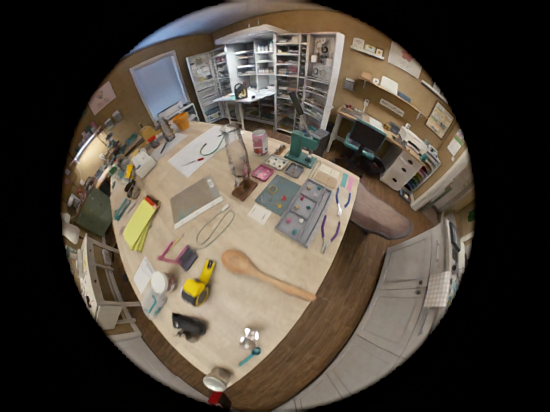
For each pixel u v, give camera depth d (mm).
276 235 387
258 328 251
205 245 374
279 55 1034
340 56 615
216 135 691
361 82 1026
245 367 175
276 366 597
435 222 1133
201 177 519
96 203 918
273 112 2146
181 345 193
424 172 1008
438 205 1207
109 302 359
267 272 334
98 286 347
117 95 613
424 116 640
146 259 336
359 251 1146
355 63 822
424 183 1088
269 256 356
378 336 402
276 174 505
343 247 1187
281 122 2208
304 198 430
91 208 823
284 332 243
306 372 520
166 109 1564
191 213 433
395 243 1123
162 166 594
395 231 607
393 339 266
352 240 1214
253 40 990
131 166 535
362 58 686
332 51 626
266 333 243
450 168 482
